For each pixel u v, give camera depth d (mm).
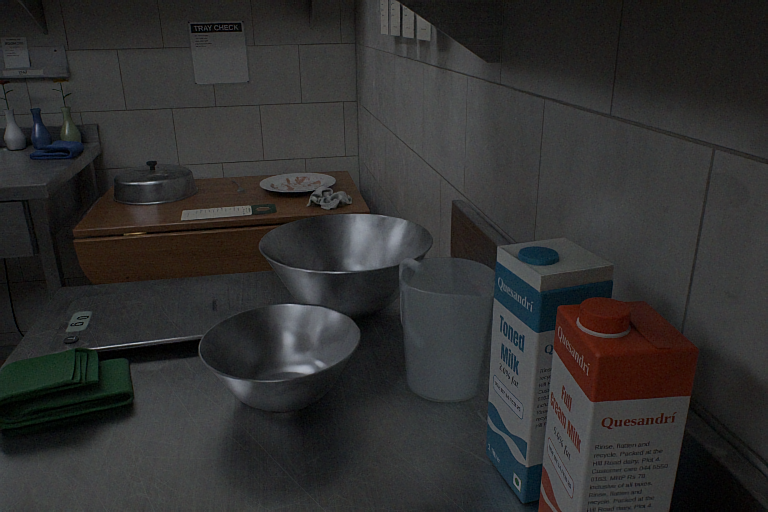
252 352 735
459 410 670
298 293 835
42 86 2094
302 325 752
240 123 2247
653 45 524
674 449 413
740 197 440
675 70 499
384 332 837
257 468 589
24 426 656
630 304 446
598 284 483
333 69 2237
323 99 2268
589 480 416
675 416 404
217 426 651
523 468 529
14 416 658
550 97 723
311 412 671
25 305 2342
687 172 494
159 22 2088
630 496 424
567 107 684
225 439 630
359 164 2360
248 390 619
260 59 2183
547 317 478
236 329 729
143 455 609
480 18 837
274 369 737
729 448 452
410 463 592
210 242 1766
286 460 599
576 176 676
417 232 932
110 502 551
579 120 660
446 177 1185
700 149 477
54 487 570
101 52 2089
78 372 688
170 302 893
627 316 401
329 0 2155
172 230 1760
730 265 455
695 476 469
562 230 719
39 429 651
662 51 513
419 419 656
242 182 2173
